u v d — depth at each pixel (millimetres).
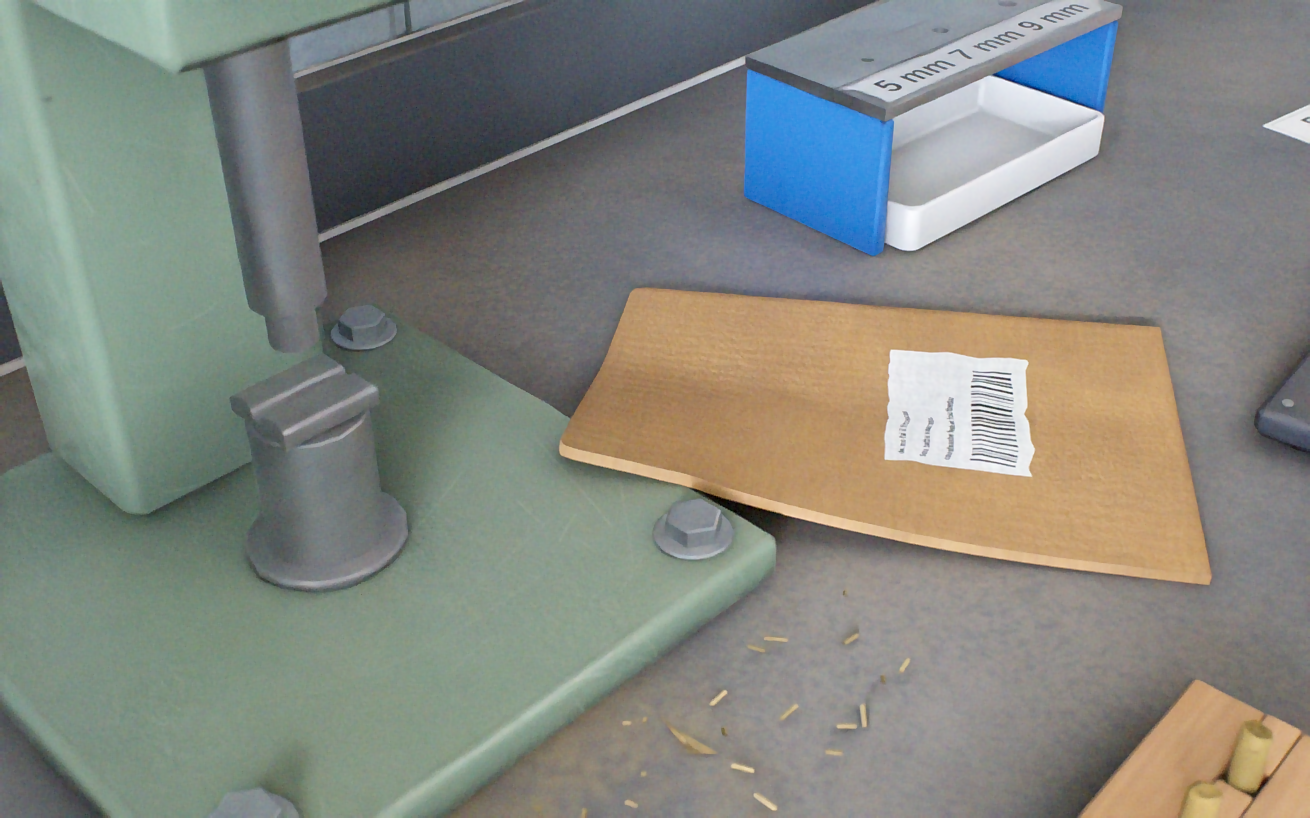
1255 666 440
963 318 595
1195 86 795
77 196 408
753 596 467
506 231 669
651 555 457
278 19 338
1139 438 526
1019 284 625
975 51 654
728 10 805
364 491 444
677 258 647
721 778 407
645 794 403
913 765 410
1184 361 575
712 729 422
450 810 393
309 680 414
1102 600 464
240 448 484
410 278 635
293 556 447
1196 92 788
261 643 427
